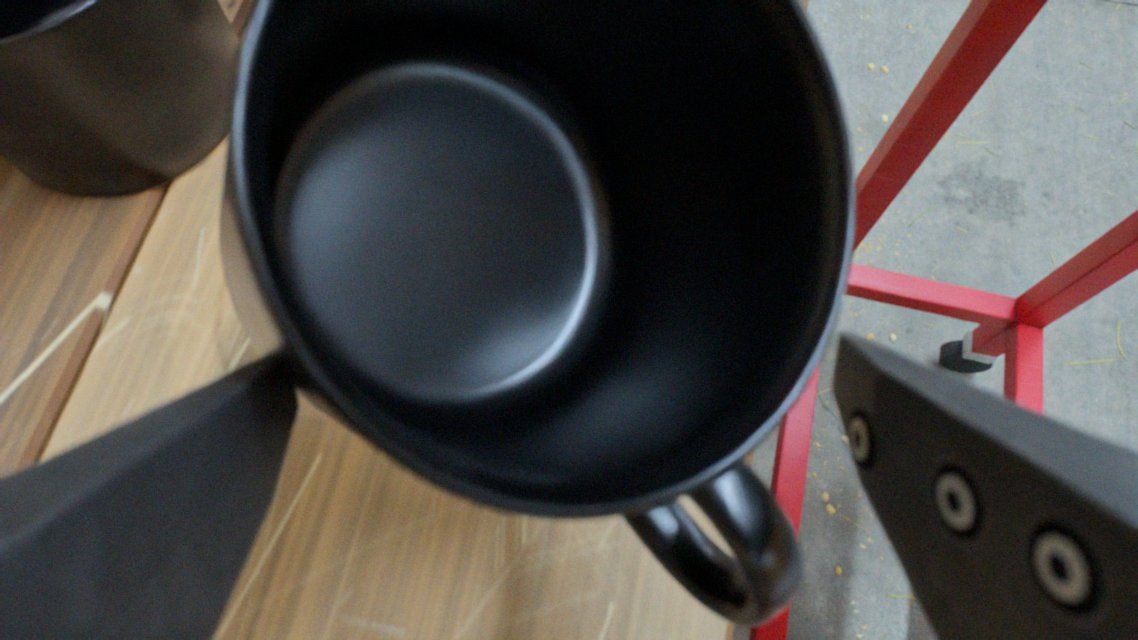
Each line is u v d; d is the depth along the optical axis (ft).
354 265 0.480
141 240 0.819
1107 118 4.440
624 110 0.500
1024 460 0.242
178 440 0.284
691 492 0.332
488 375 0.515
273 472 0.353
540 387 0.520
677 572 0.444
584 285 0.547
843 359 0.366
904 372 0.316
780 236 0.407
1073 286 2.892
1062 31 4.680
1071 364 3.875
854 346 0.351
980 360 3.628
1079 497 0.222
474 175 0.515
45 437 0.737
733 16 0.385
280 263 0.277
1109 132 4.403
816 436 3.731
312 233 0.469
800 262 0.390
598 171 0.546
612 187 0.545
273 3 0.266
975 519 0.269
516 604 0.673
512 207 0.526
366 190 0.484
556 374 0.526
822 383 3.832
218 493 0.310
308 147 0.470
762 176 0.420
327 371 0.272
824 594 3.458
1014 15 1.895
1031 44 4.642
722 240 0.452
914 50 4.623
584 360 0.527
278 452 0.360
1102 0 4.779
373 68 0.484
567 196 0.545
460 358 0.507
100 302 0.782
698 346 0.434
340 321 0.475
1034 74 4.557
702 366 0.417
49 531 0.227
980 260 4.093
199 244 0.805
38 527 0.223
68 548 0.235
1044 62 4.591
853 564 3.507
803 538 3.550
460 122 0.513
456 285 0.507
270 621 0.667
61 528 0.232
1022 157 4.338
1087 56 4.608
